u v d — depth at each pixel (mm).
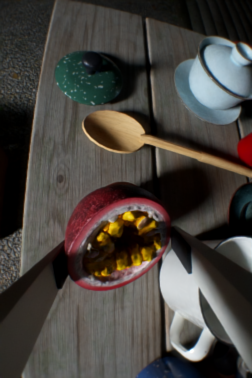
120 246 109
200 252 80
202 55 230
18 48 1042
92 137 226
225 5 1782
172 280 192
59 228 206
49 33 258
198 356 147
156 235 108
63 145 227
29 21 1103
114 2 1338
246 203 270
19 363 50
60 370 175
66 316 189
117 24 295
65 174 221
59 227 206
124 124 247
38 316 67
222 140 297
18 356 51
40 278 74
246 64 216
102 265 100
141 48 296
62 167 221
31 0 1147
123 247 108
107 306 202
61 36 261
